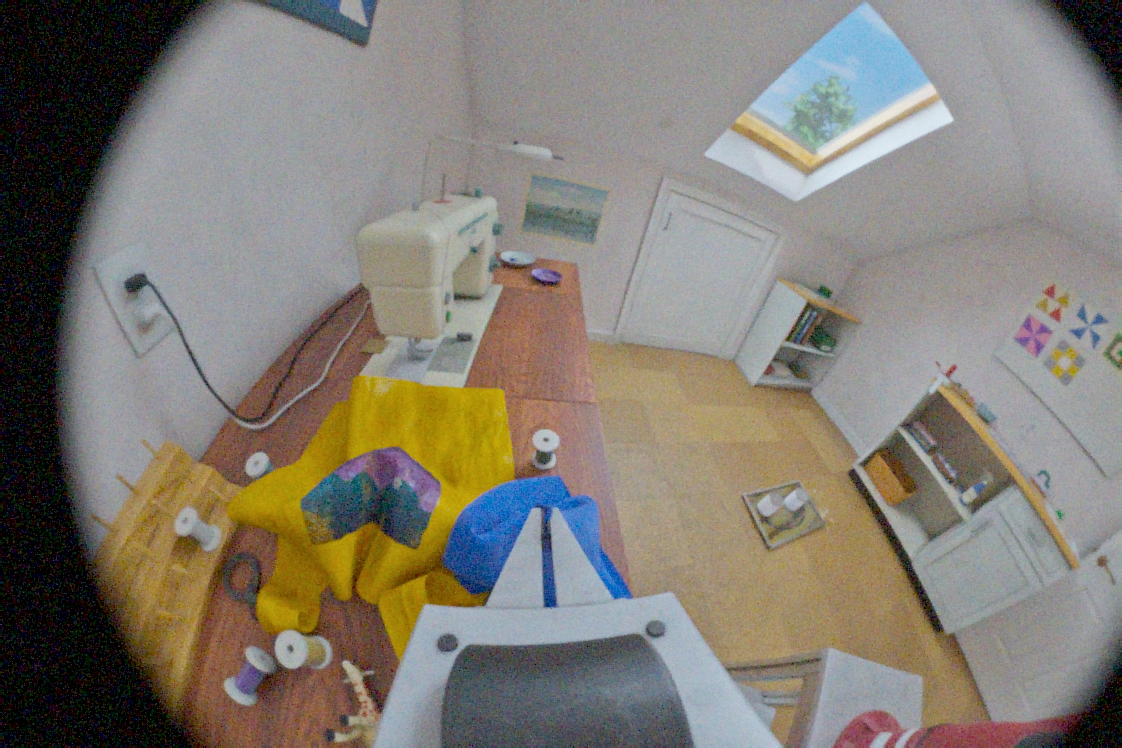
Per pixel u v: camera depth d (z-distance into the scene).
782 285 1.865
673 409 1.662
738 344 2.296
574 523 0.210
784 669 0.325
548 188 1.311
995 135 0.375
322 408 0.275
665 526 1.075
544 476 0.328
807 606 0.877
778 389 2.233
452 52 0.513
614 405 1.551
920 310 1.424
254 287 0.224
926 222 1.131
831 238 1.704
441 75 0.536
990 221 0.806
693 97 0.854
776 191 1.374
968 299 1.074
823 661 0.271
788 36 0.475
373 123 0.376
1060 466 0.465
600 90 0.856
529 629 0.062
